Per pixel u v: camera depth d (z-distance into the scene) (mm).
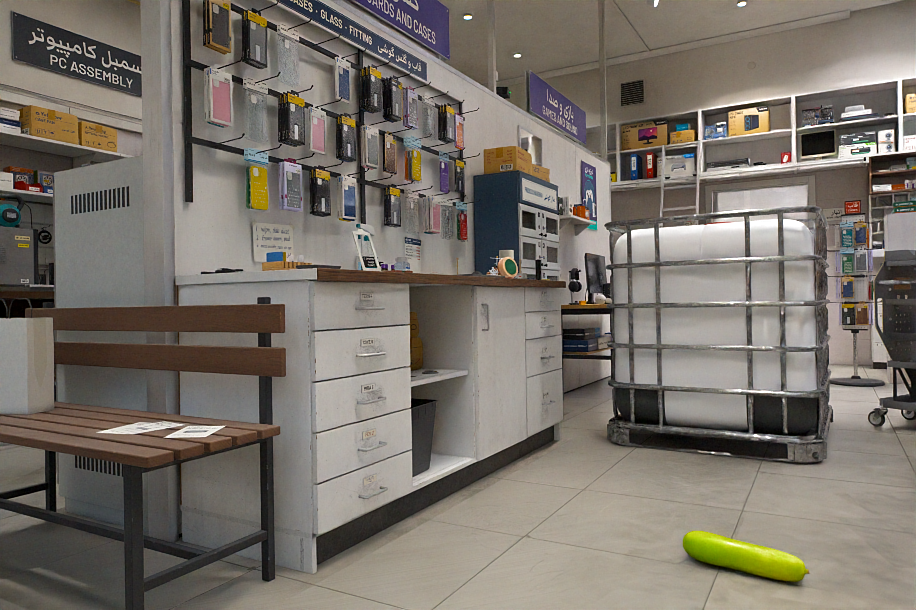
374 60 3146
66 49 4671
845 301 5666
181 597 1738
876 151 7032
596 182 6162
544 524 2252
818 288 3066
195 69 2249
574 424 4050
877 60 7034
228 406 2039
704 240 3228
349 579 1831
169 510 2129
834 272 7241
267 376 1828
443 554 2001
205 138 2280
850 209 5665
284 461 1922
